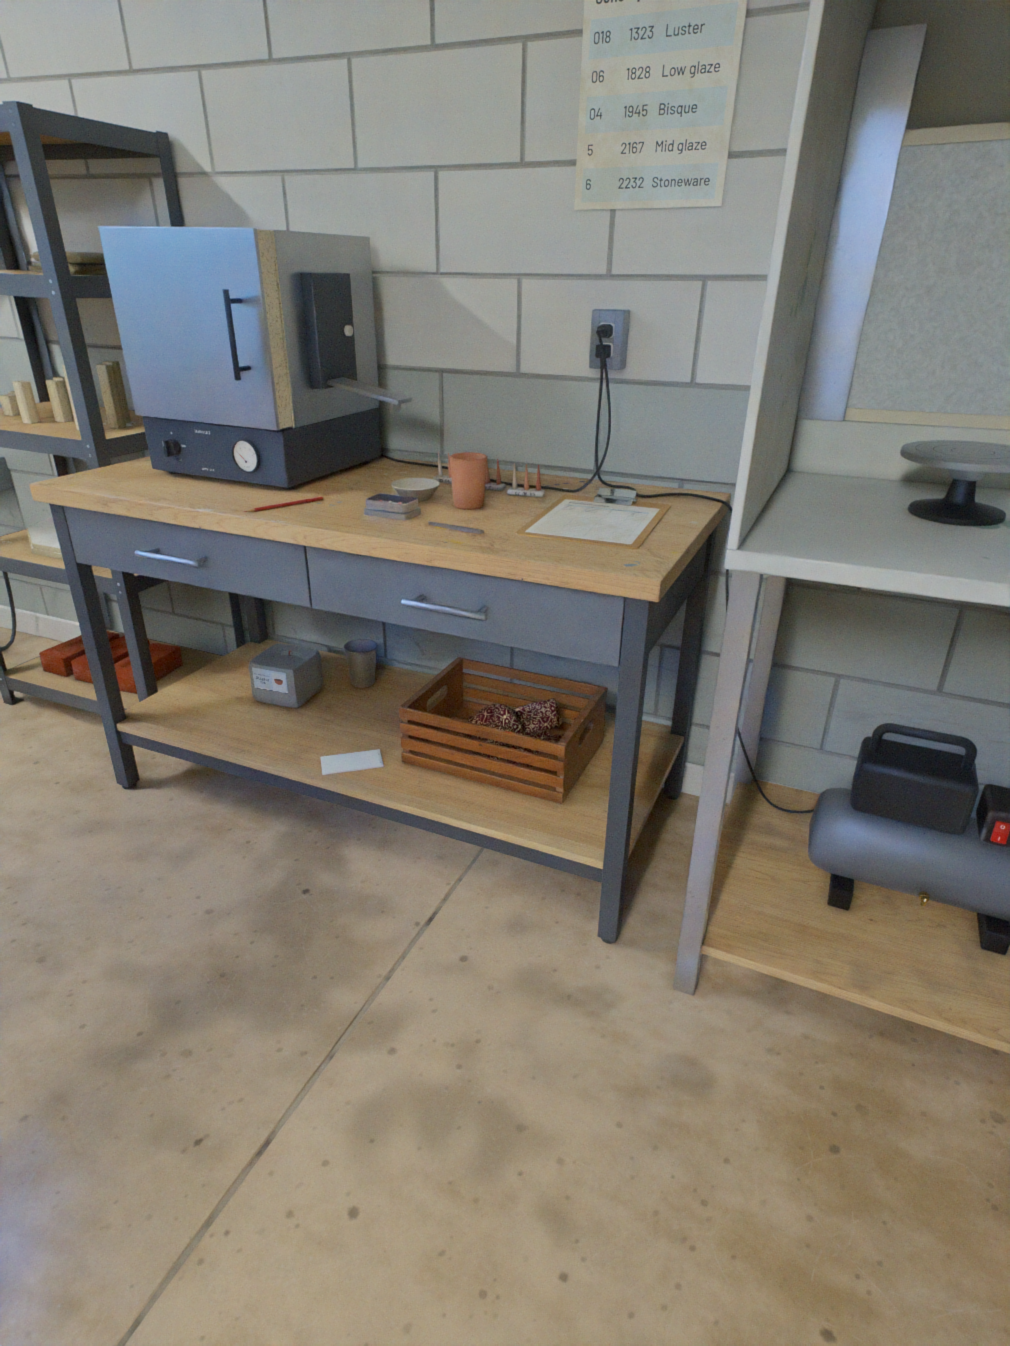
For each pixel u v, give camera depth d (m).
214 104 1.940
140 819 2.033
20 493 2.767
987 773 1.827
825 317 1.493
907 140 1.363
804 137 0.956
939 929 1.555
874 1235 1.184
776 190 1.554
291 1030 1.476
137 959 1.625
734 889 1.644
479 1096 1.363
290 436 1.719
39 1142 1.295
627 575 1.301
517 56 1.642
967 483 1.293
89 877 1.841
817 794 1.948
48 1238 1.172
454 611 1.438
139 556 1.712
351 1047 1.445
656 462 1.846
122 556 1.792
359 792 1.796
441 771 1.864
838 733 1.929
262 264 1.555
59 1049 1.443
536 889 1.813
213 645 2.686
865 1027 1.498
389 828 2.006
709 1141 1.300
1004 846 1.437
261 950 1.646
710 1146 1.293
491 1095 1.364
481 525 1.548
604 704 1.941
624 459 1.873
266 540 1.606
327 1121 1.322
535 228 1.754
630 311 1.742
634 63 1.562
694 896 1.457
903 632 1.777
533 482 1.868
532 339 1.850
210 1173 1.249
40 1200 1.217
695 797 2.138
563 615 1.401
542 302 1.809
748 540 1.201
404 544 1.451
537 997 1.546
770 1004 1.540
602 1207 1.208
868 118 1.360
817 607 1.830
